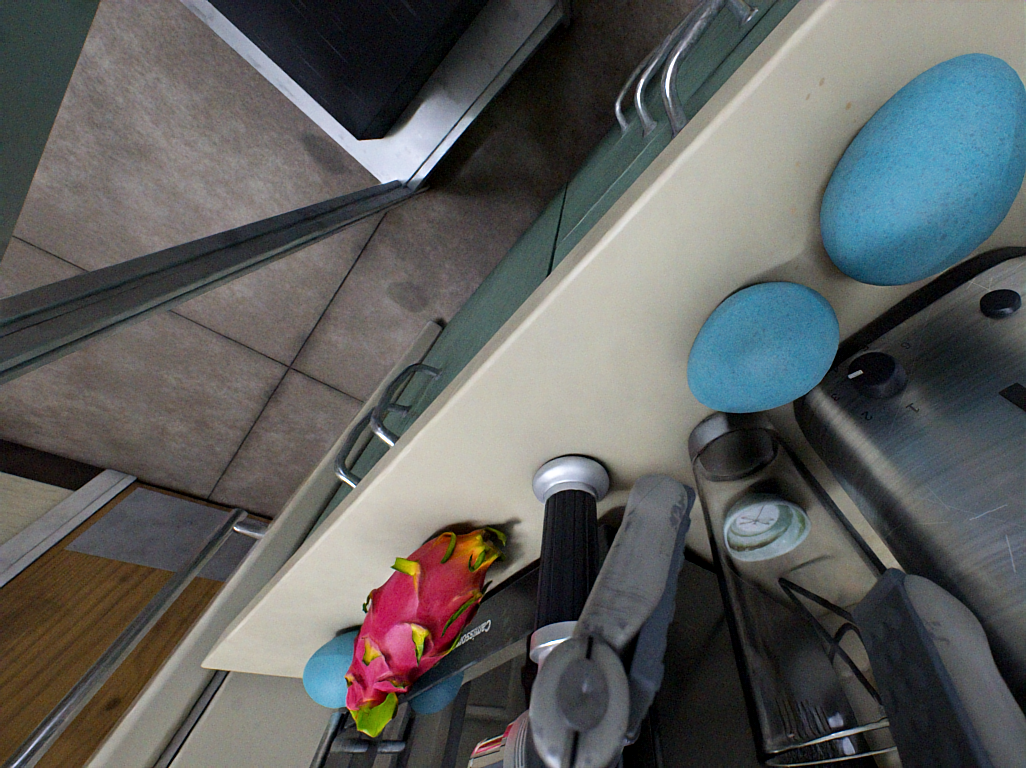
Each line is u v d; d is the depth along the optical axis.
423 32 0.588
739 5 0.312
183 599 1.332
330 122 0.722
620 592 0.051
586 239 0.187
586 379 0.208
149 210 0.906
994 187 0.107
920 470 0.148
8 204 0.167
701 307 0.188
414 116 0.730
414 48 0.598
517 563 0.325
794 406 0.227
